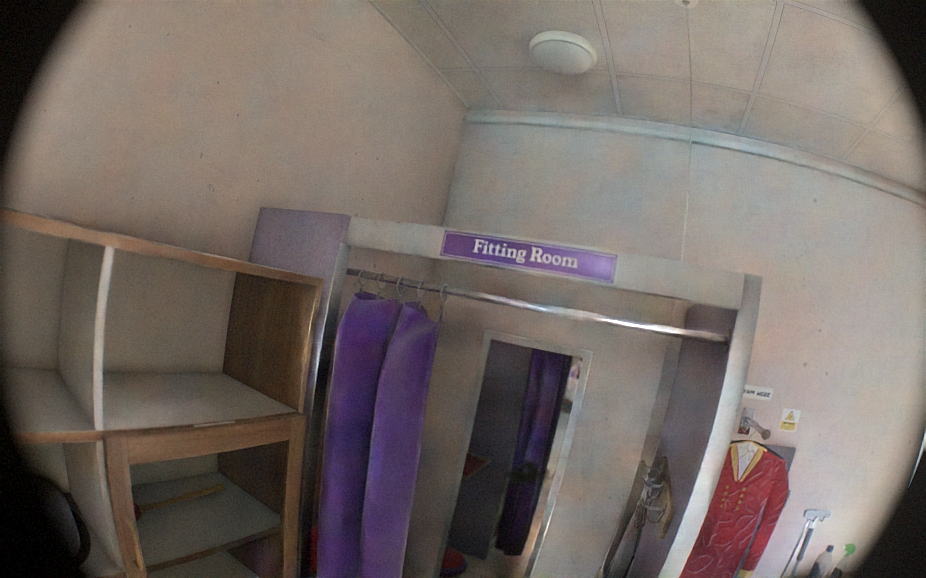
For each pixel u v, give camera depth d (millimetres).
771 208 1619
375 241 1007
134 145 736
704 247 1733
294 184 1268
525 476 1888
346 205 1521
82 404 507
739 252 1667
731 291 713
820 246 1503
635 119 1904
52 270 577
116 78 630
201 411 761
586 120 1995
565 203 1994
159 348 888
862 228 1403
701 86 1438
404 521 966
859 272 1399
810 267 1518
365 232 1021
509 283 2051
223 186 1021
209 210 993
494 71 1784
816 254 1509
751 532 1352
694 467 778
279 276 867
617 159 1921
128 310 791
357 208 1581
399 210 1839
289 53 1107
